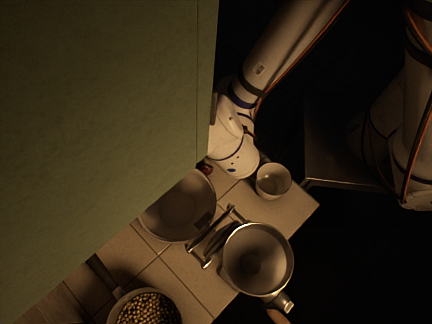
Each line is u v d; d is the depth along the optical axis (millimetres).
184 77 213
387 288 1666
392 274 1696
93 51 142
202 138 319
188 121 264
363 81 2211
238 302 1605
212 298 771
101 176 224
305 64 2248
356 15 2468
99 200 247
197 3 174
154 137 241
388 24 2446
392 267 1711
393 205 1854
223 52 2256
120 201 277
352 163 991
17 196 173
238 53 2259
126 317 725
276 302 627
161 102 213
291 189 895
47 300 632
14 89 127
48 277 277
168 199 861
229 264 596
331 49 2316
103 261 794
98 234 292
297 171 1912
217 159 715
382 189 984
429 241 1778
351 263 1709
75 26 127
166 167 299
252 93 710
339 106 1075
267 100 2109
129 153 230
